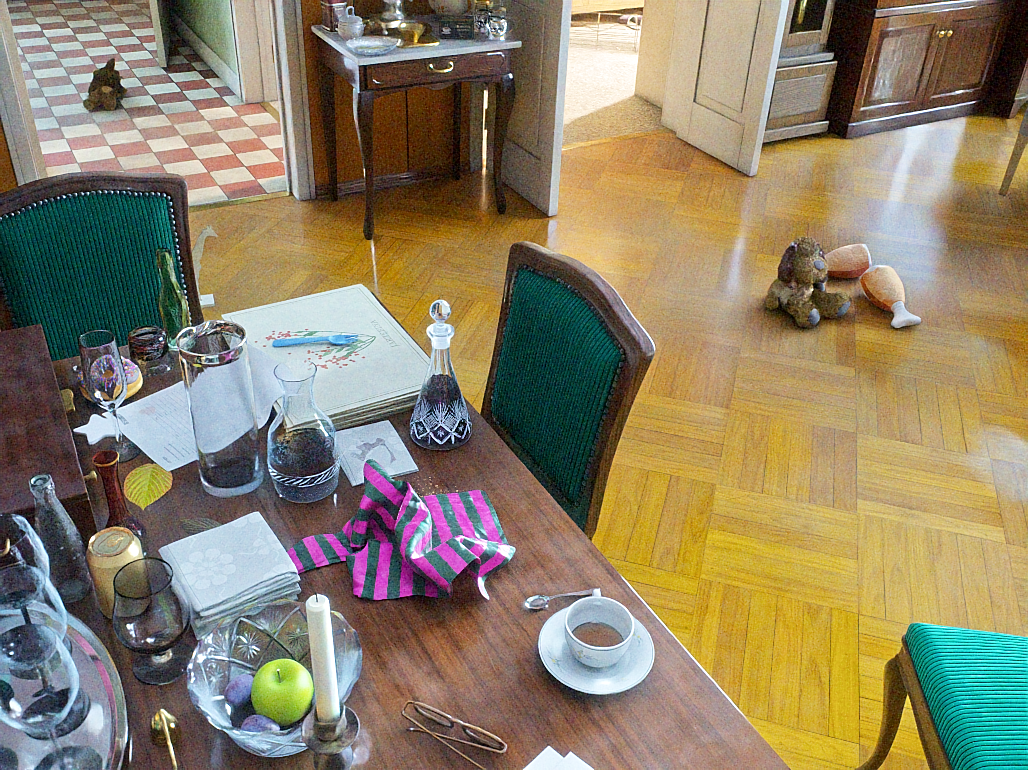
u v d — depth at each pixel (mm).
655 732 1194
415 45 3692
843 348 3448
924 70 5264
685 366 3309
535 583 1391
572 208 4343
